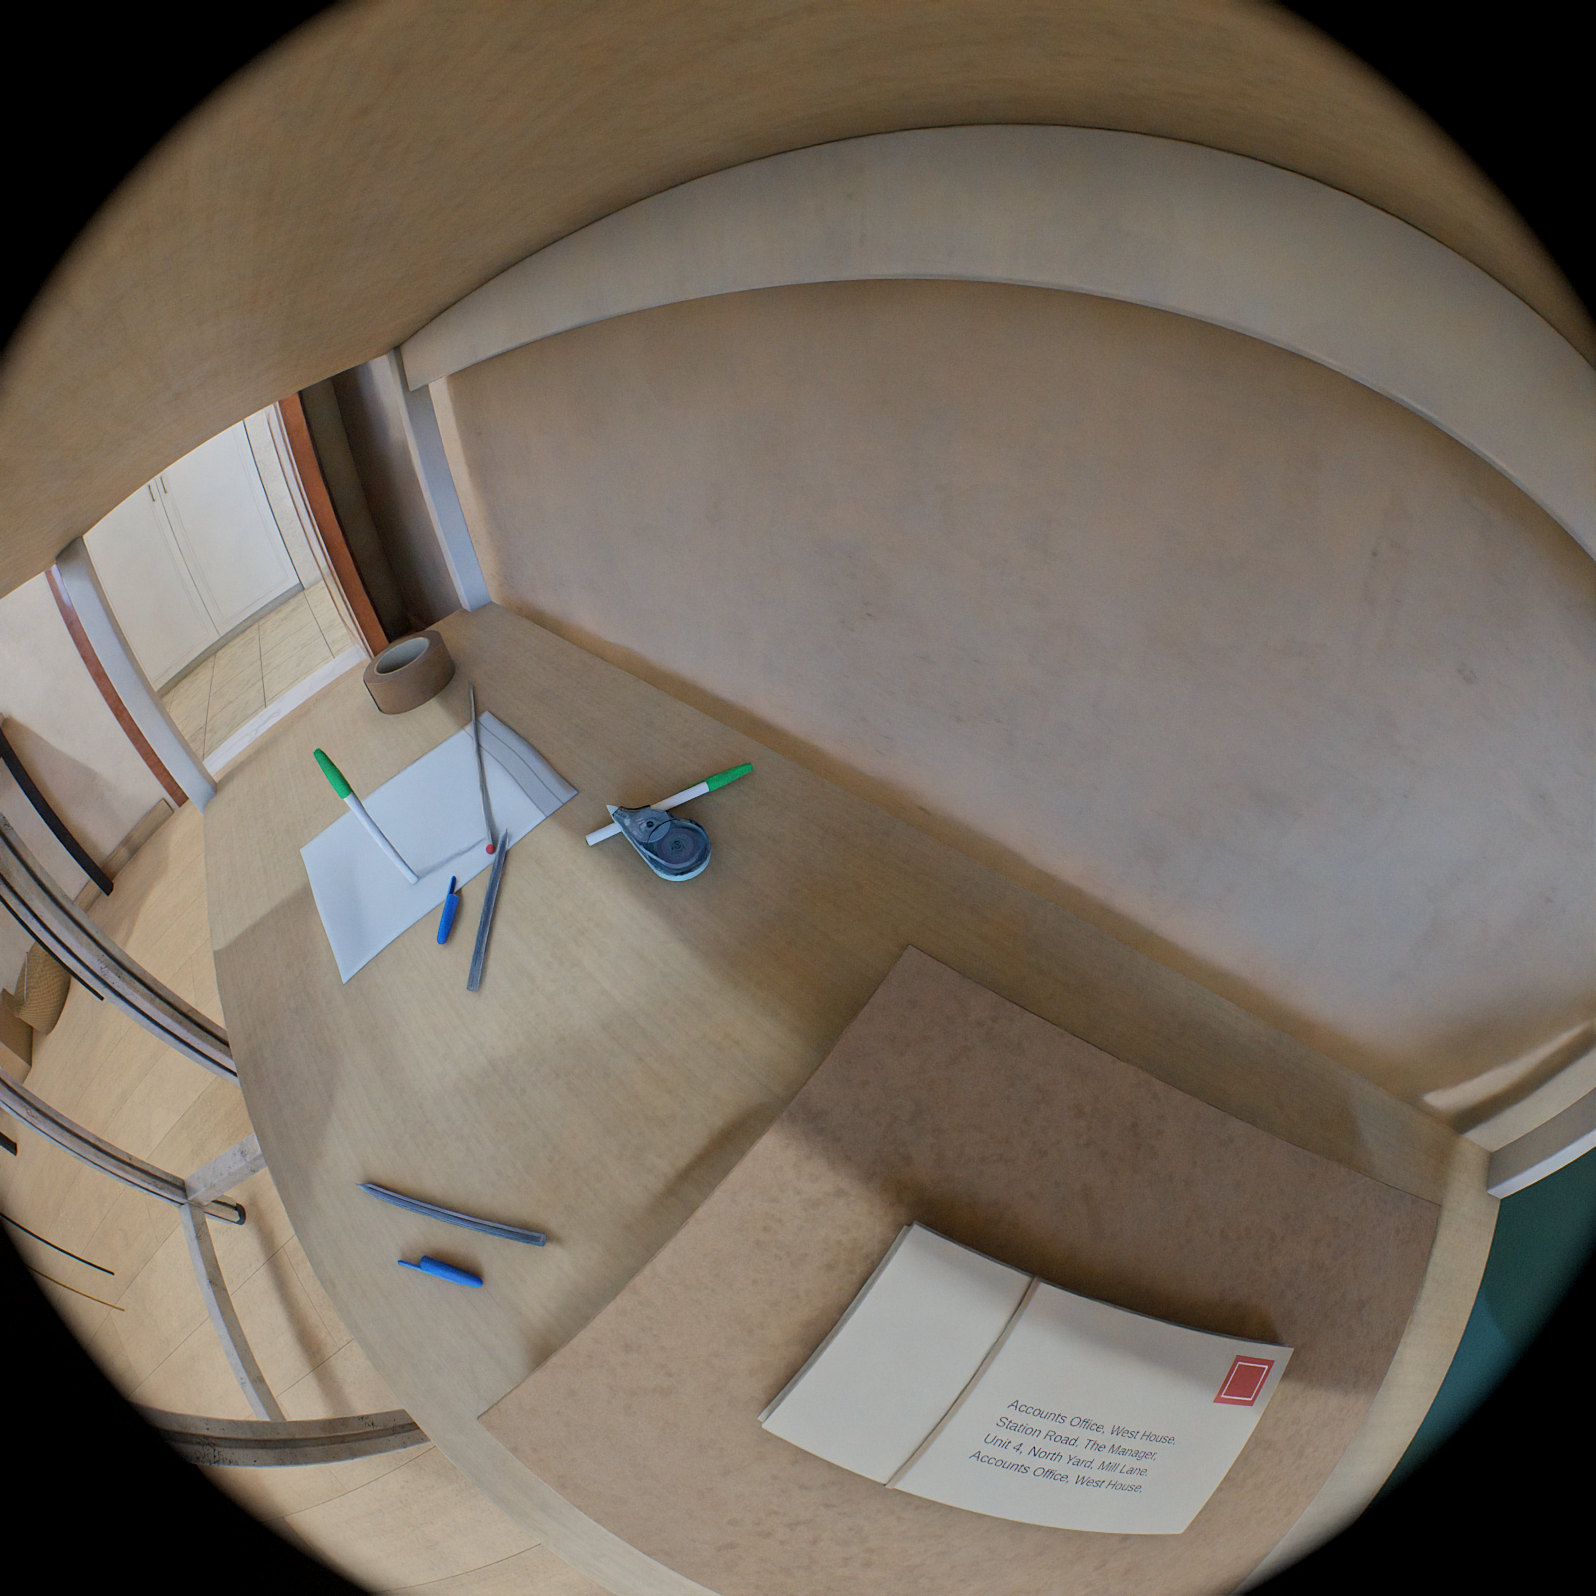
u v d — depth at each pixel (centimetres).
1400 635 15.7
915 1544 6.7
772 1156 21.1
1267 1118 23.3
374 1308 16.0
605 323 34.9
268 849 40.9
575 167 11.7
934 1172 20.2
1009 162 10.1
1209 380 16.2
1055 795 37.3
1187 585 23.2
